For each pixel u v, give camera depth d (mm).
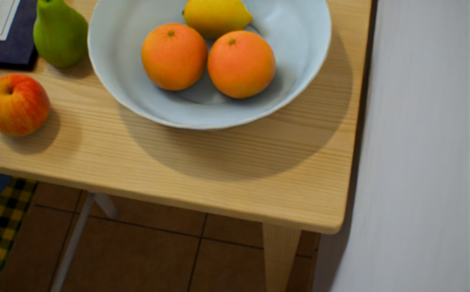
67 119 654
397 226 324
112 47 646
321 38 616
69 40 637
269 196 603
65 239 1370
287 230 757
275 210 596
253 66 592
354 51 682
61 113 657
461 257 188
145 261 1341
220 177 615
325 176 611
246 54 590
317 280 1078
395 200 347
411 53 379
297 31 665
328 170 614
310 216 592
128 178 618
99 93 668
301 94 658
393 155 387
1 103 589
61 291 1314
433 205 243
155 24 688
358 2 716
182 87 631
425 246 245
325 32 610
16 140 644
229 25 652
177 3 699
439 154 249
